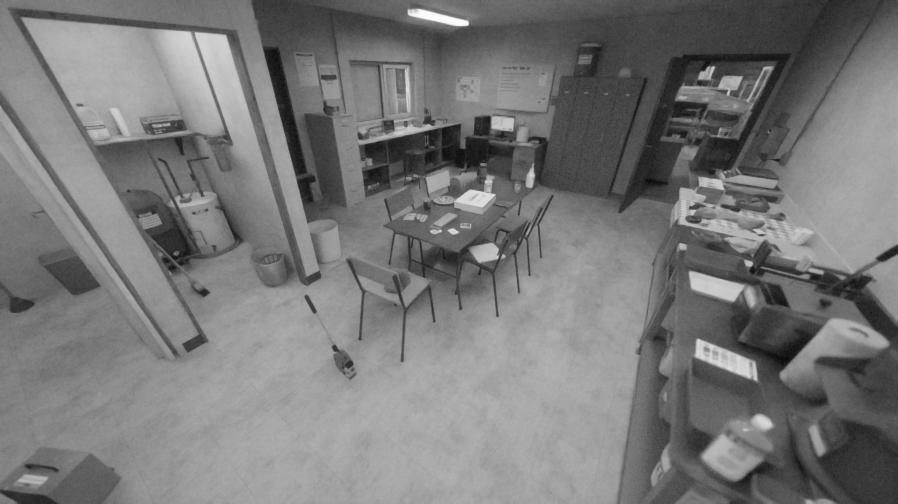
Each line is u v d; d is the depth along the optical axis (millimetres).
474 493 1540
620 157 4887
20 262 2641
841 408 736
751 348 1244
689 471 869
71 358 2207
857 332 966
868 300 1418
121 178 2993
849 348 936
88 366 2151
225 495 1516
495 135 6182
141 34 2813
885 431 689
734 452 785
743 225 2205
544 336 2463
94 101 2706
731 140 6183
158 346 2119
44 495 1269
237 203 3340
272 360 2220
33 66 1365
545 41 5102
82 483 1387
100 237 1706
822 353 993
